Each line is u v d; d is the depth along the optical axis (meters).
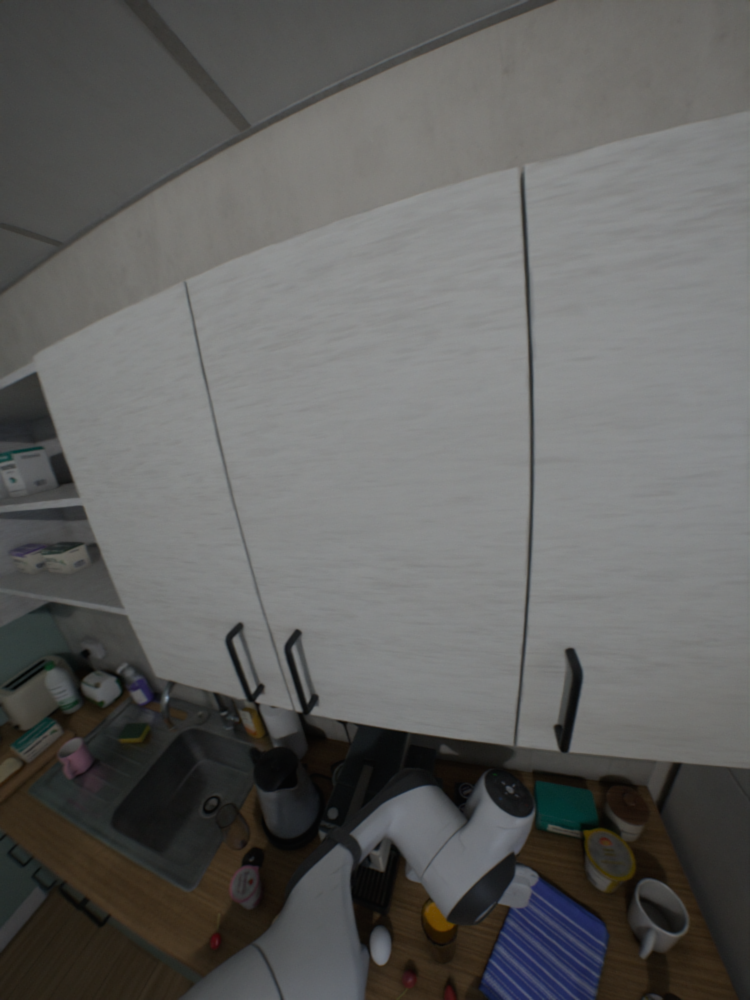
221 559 0.457
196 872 0.705
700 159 0.188
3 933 1.081
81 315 0.786
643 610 0.306
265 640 0.487
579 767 0.786
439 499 0.334
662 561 0.286
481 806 0.378
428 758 0.718
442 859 0.342
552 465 0.291
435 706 0.432
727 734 0.320
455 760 0.909
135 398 0.410
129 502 0.481
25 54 0.332
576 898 0.578
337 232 0.276
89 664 1.461
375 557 0.380
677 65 0.350
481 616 0.365
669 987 0.444
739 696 0.303
